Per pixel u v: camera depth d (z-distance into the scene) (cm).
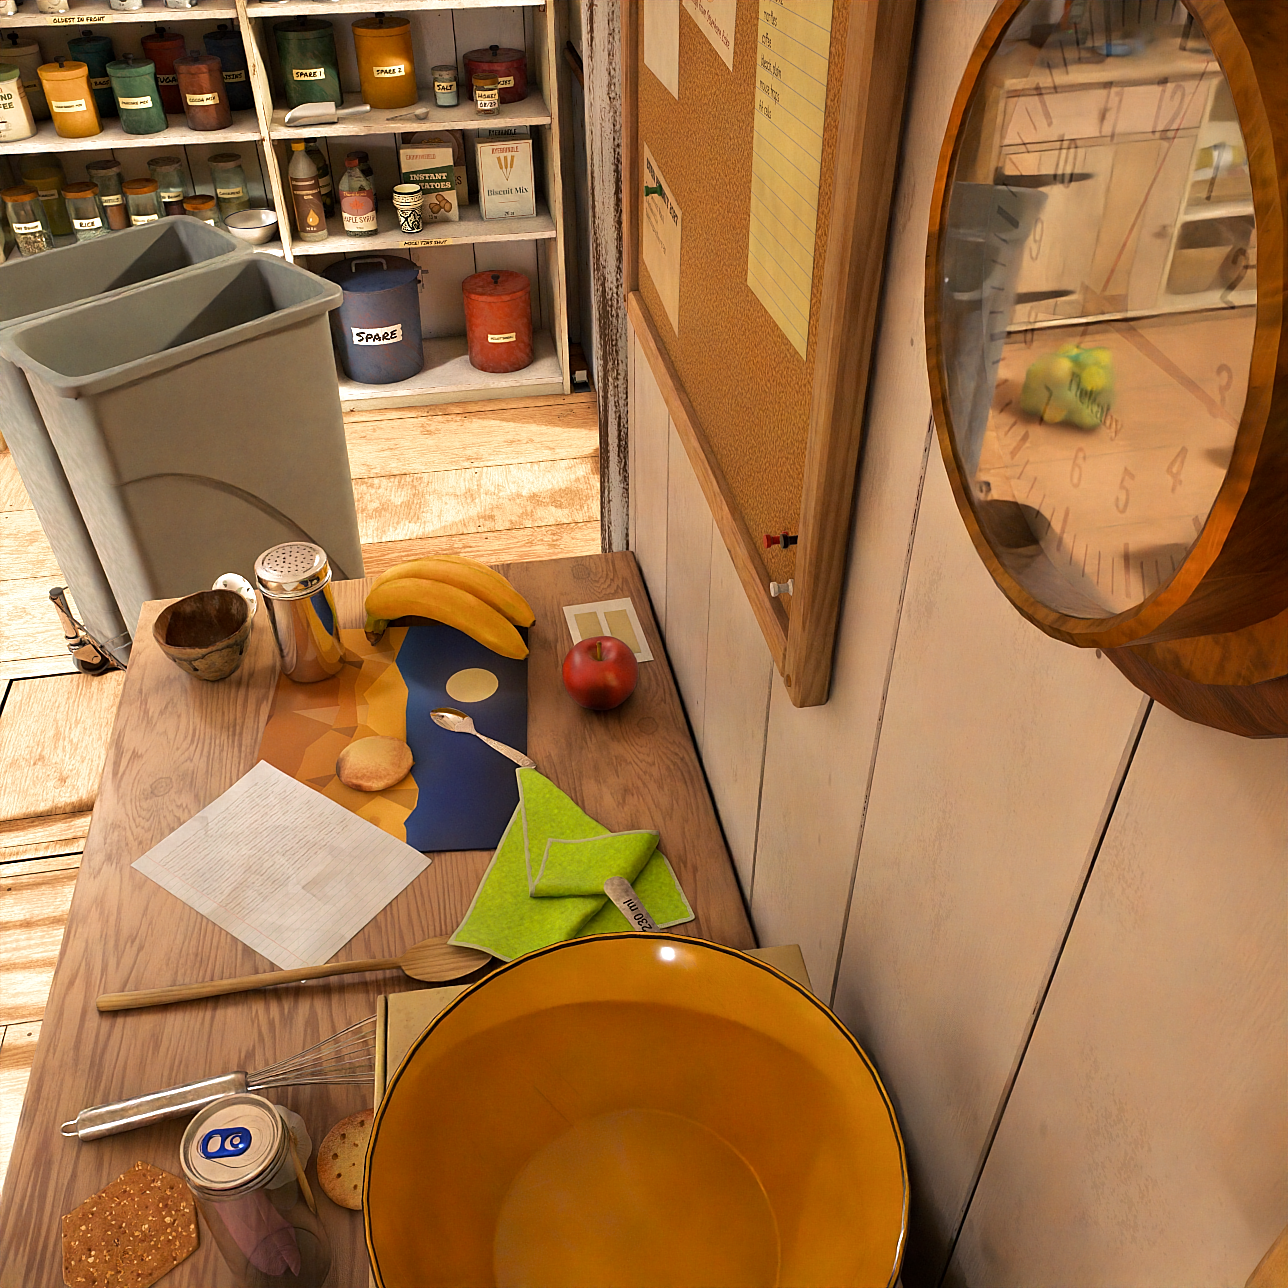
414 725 113.6
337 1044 85.2
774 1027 58.5
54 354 196.4
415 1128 54.4
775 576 72.2
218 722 114.4
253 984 90.1
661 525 118.4
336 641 117.4
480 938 93.4
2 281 212.5
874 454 56.5
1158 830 36.0
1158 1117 37.9
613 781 108.0
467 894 98.0
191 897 97.8
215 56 298.2
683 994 60.4
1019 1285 50.6
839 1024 55.4
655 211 96.1
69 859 218.3
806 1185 56.3
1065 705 40.9
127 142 296.1
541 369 360.1
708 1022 60.5
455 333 379.0
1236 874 32.4
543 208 342.6
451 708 114.5
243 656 118.9
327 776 108.3
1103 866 39.5
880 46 45.9
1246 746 31.4
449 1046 56.5
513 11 324.6
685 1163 59.1
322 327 204.1
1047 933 44.3
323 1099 83.9
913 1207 63.8
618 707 115.8
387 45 306.0
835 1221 54.0
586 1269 55.2
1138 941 37.9
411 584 115.8
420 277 365.8
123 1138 81.7
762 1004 58.7
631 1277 54.9
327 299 199.7
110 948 94.0
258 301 218.4
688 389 91.5
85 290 223.9
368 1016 89.1
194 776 108.8
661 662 121.1
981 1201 53.9
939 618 51.0
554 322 363.3
